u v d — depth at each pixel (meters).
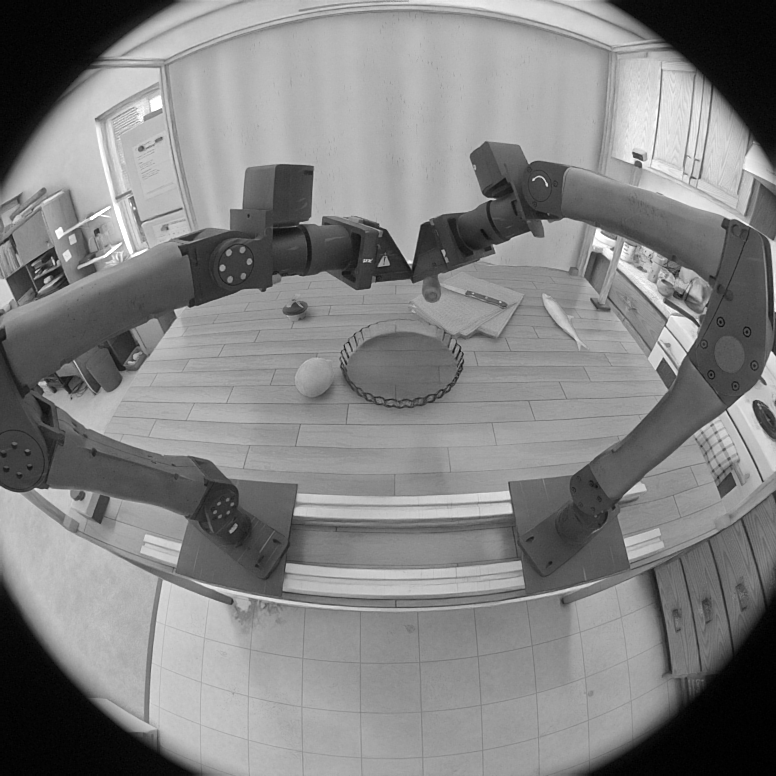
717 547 0.629
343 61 0.629
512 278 1.063
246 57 0.576
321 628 1.040
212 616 1.023
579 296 0.991
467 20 0.503
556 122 0.737
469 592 0.380
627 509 0.472
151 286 0.200
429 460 0.580
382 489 0.542
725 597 0.502
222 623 1.008
